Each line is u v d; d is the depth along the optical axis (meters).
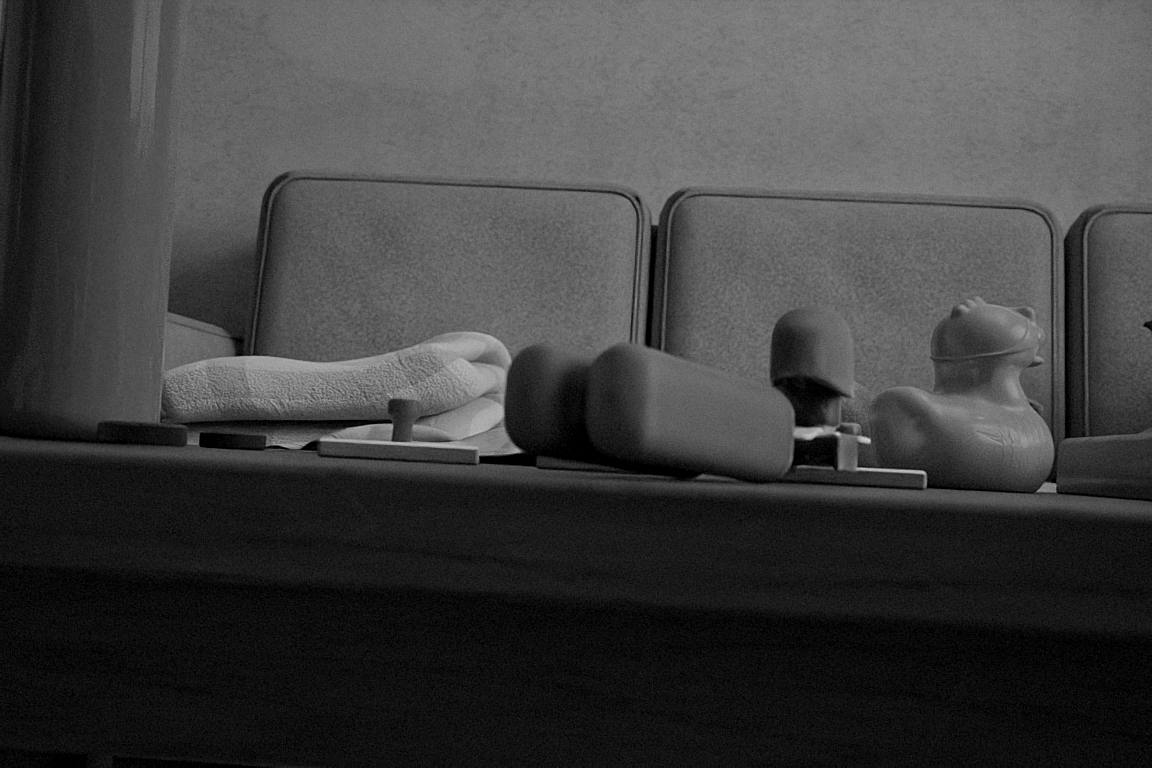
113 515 0.374
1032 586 0.359
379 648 0.409
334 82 2.411
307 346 2.081
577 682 0.405
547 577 0.367
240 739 0.410
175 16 0.640
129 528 0.374
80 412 0.609
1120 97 2.329
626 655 0.404
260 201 2.410
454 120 2.395
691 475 0.493
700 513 0.365
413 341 2.070
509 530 0.368
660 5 2.383
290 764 0.409
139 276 0.625
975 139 2.340
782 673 0.401
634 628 0.404
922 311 2.047
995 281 2.052
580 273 2.092
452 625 0.408
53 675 0.414
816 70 2.362
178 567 0.373
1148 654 0.395
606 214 2.116
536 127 2.386
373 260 2.101
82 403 0.609
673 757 0.402
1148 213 2.089
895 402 0.703
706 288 2.072
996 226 2.075
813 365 0.504
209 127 2.421
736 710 0.402
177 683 0.412
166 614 0.413
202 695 0.411
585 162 2.378
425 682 0.407
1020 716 0.397
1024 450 0.708
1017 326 0.724
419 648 0.408
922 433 0.698
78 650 0.414
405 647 0.408
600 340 2.073
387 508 0.370
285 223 2.140
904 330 2.041
